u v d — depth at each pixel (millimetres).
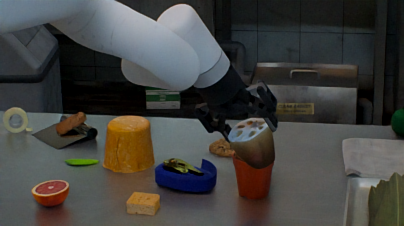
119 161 2082
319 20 4669
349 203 1896
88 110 4409
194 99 4522
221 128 1792
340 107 4190
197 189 1972
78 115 2305
